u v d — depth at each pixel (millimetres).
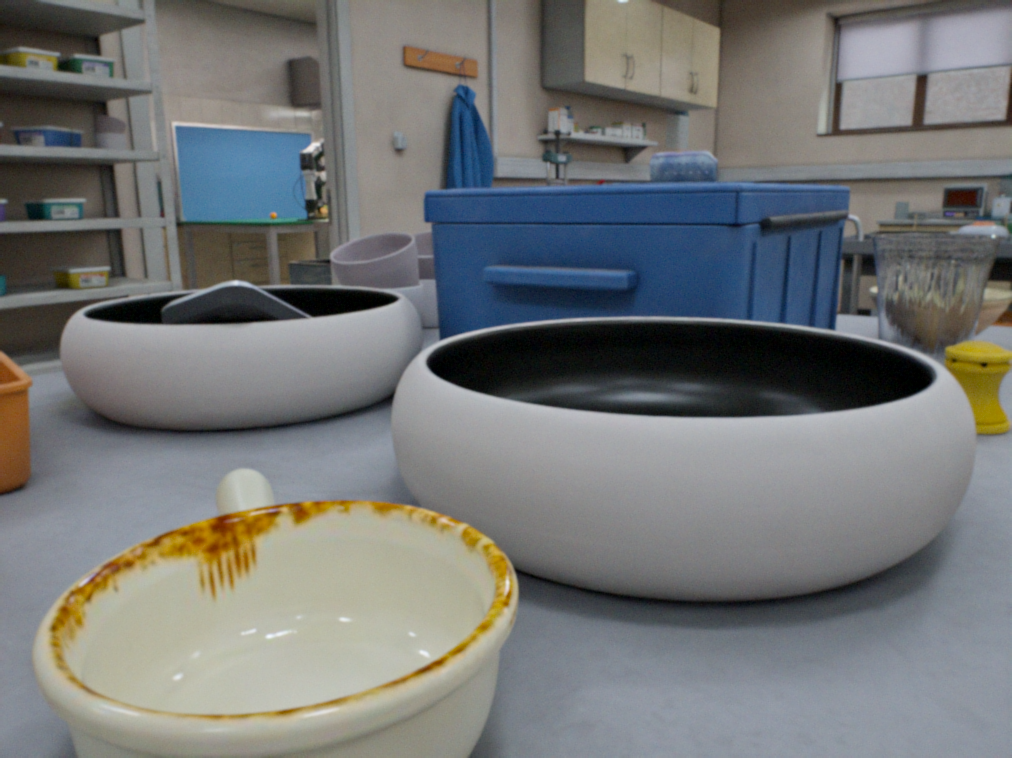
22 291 2529
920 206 6246
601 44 4880
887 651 272
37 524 391
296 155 6696
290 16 7335
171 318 531
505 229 626
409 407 355
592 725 236
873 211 6459
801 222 626
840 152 6531
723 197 527
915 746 225
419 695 173
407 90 4071
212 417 531
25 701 251
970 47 6052
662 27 5469
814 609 301
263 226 5331
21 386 423
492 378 507
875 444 283
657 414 523
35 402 635
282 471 464
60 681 175
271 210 6574
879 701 245
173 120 6617
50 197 2776
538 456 292
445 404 330
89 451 507
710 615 297
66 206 2493
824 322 795
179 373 516
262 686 245
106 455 498
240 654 262
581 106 5367
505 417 305
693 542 277
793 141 6741
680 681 257
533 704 246
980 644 275
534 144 4996
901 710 241
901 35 6317
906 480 287
